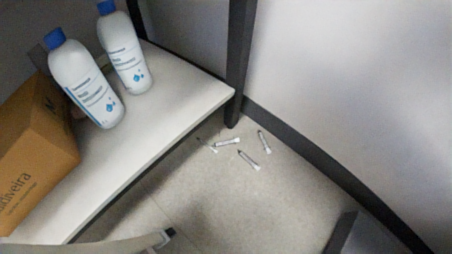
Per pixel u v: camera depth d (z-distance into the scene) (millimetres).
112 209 422
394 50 150
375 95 228
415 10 83
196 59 613
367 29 169
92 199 243
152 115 355
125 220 408
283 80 395
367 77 223
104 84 268
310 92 356
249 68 454
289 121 480
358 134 312
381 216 358
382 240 265
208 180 492
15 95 201
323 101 342
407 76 153
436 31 72
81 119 350
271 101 482
